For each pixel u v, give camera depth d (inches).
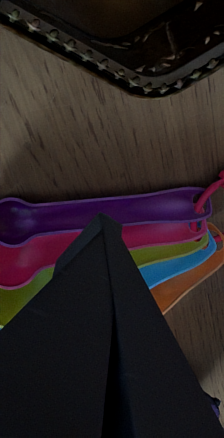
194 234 12.30
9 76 9.44
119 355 2.27
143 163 11.43
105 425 2.17
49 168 10.71
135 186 11.68
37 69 9.54
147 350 2.35
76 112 10.25
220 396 17.46
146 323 2.48
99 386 2.07
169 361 2.38
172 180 11.95
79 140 10.60
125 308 2.48
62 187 11.06
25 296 11.67
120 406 2.13
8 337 1.99
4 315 11.44
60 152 10.60
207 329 15.30
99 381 2.09
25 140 10.20
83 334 2.22
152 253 12.18
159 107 10.82
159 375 2.28
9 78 9.46
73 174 10.98
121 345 2.29
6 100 9.65
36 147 10.36
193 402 2.28
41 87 9.75
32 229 10.84
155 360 2.34
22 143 10.22
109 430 2.13
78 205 11.17
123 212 11.53
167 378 2.30
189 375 2.38
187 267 12.61
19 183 10.66
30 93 9.74
